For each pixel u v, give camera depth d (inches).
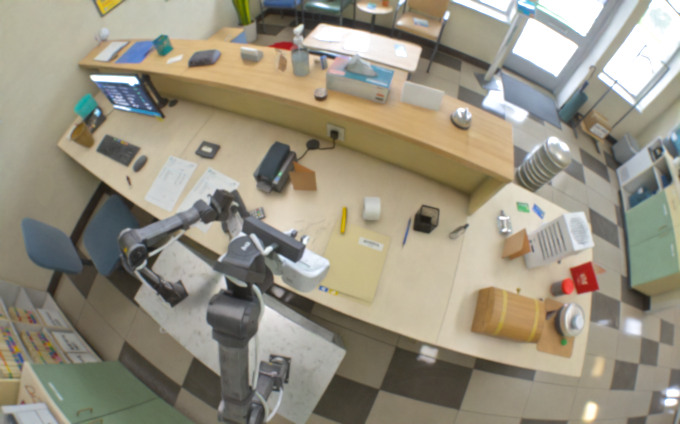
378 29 115.56
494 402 50.16
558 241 31.69
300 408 28.53
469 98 97.54
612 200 79.02
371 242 39.50
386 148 43.27
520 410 48.07
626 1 42.75
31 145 39.80
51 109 43.08
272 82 36.19
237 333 13.05
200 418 47.31
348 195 43.24
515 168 82.71
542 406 47.56
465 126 32.56
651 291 52.29
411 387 53.57
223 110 51.49
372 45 84.01
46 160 46.53
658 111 61.36
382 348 58.08
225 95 46.76
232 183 43.66
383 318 34.97
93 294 58.30
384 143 42.35
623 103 74.67
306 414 28.17
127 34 58.02
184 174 44.34
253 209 41.72
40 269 49.44
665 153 50.07
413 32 89.94
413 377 54.71
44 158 45.61
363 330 60.03
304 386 29.97
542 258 34.07
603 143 86.52
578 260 38.40
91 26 43.94
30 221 30.34
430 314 35.18
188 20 79.76
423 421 49.34
